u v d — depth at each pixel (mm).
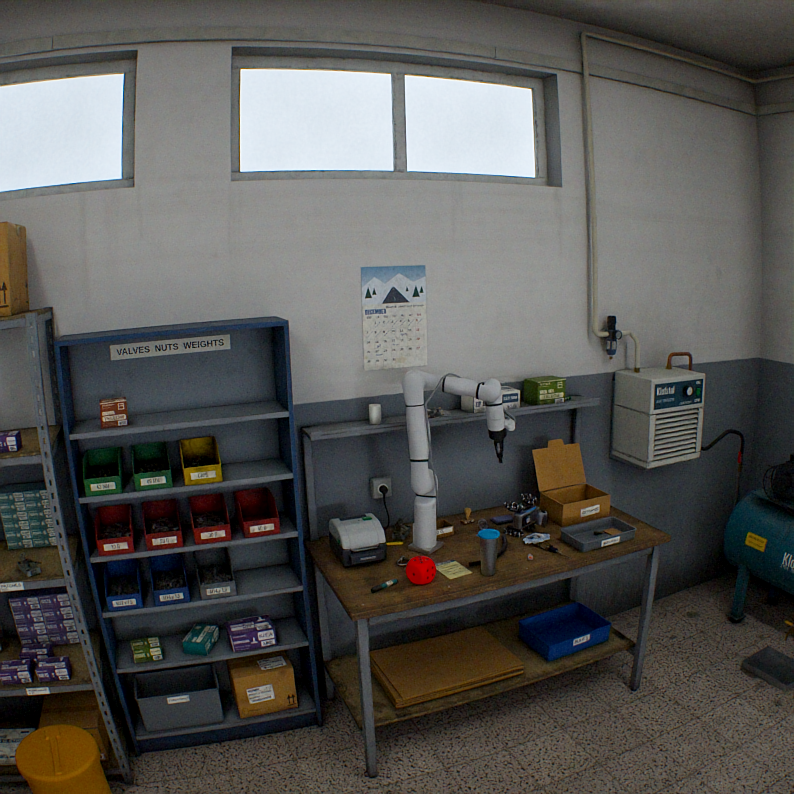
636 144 3303
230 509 2833
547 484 3229
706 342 3731
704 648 3363
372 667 2953
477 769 2597
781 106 3383
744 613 3671
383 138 2959
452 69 2985
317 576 2979
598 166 3235
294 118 2790
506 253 3126
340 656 3121
